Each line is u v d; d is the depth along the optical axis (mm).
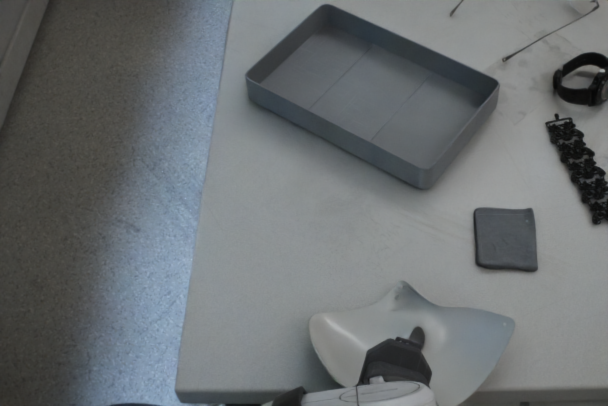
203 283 840
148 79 2300
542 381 767
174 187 2063
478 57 1032
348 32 1052
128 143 2156
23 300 1870
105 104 2245
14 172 2105
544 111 975
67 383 1743
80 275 1910
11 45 2265
